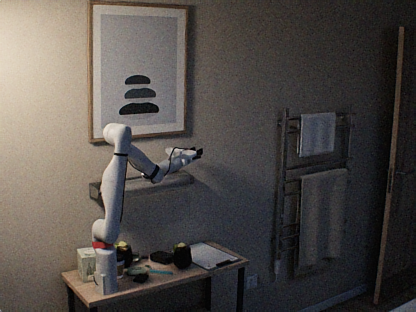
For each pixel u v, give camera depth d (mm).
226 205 2951
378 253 3931
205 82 2719
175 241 2792
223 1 2691
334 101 3317
